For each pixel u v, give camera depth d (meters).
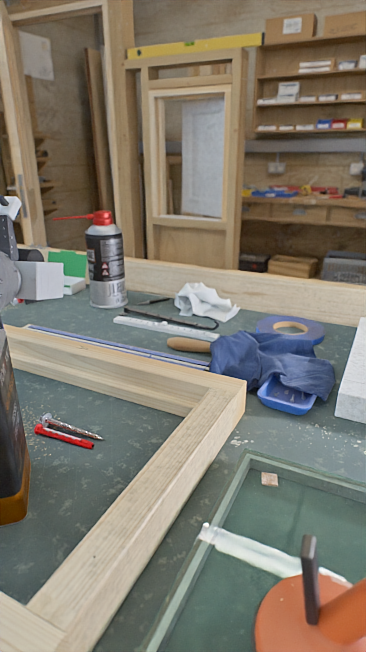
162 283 1.458
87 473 0.537
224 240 2.581
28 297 0.668
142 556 0.404
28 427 0.628
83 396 0.706
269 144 3.631
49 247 1.707
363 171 3.221
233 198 2.373
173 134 4.086
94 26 3.900
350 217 3.143
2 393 0.415
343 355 0.844
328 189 3.595
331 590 0.341
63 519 0.470
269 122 3.652
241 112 2.232
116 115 2.514
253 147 3.699
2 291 0.536
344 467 0.546
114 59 2.397
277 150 3.619
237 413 0.627
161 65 2.292
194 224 2.537
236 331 0.958
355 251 3.665
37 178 3.095
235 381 0.638
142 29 3.865
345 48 3.224
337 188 3.561
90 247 1.048
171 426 0.628
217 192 2.525
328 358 0.832
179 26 3.712
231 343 0.817
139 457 0.565
